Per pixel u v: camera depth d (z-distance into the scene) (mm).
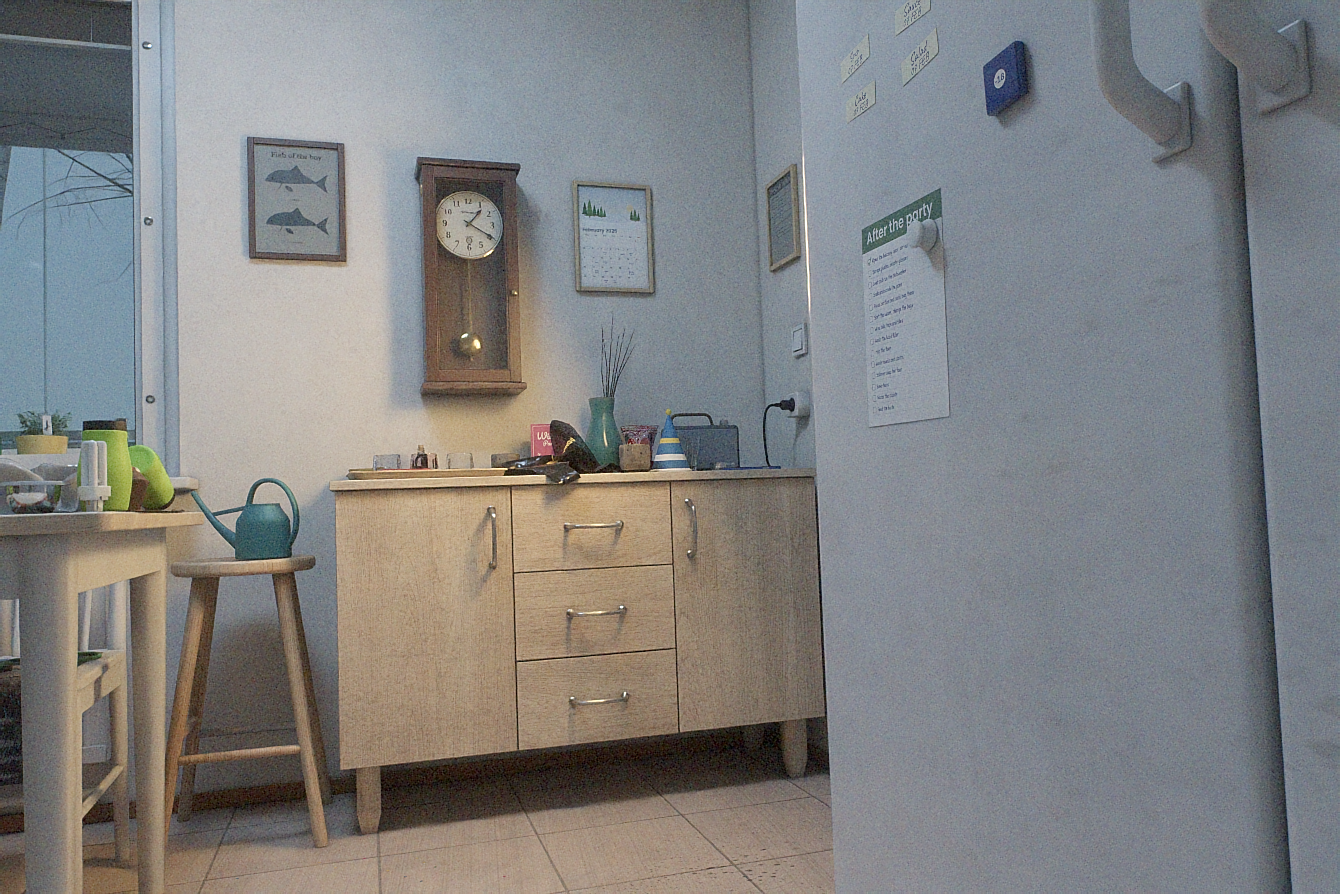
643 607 2365
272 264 2556
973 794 861
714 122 2955
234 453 2502
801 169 2674
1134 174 668
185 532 2458
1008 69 781
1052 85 745
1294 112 553
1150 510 661
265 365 2537
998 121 809
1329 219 535
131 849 2154
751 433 2931
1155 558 657
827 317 1113
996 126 811
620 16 2884
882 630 1008
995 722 829
